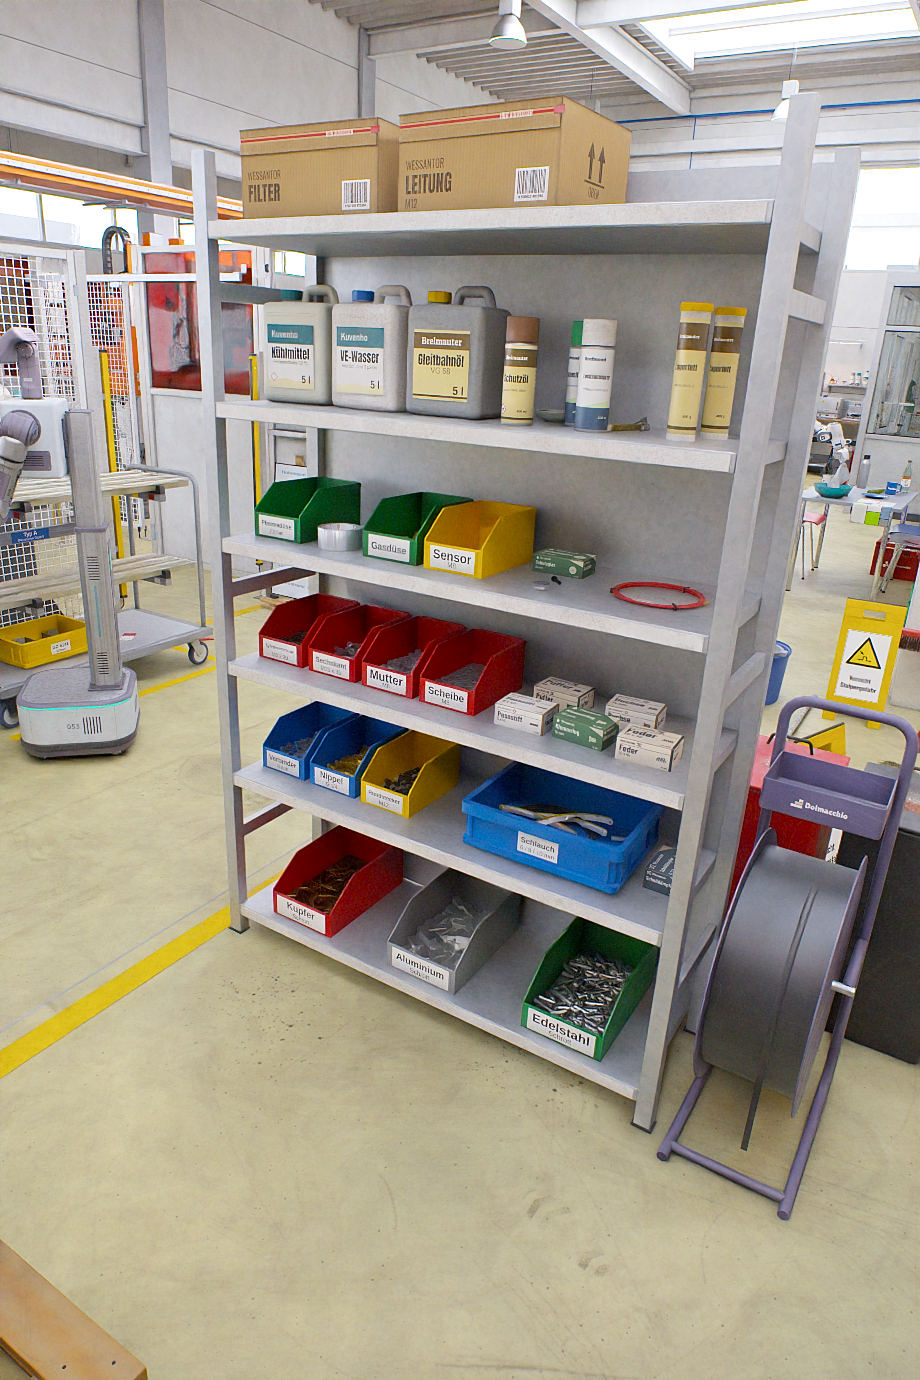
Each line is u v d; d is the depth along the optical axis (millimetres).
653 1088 1944
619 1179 1864
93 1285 1594
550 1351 1527
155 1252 1661
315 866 2645
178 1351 1495
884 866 1907
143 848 2988
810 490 6947
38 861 2881
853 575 7520
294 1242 1696
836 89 13206
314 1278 1631
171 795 3343
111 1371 1329
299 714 2529
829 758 2400
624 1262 1689
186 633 4536
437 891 2479
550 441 1642
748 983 1692
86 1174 1810
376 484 2359
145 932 2566
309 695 2160
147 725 3931
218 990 2353
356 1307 1584
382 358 1928
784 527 1816
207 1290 1598
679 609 1751
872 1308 1620
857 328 13981
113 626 3539
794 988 1655
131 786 3393
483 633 2219
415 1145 1922
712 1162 1887
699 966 2220
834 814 1761
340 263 2225
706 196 1740
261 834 3111
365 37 12214
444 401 1884
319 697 2144
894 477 10428
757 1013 1684
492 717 2021
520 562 2044
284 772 2409
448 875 2515
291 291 2071
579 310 1939
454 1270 1659
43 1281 1453
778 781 1804
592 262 1895
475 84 14589
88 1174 1810
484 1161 1892
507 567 1995
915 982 2146
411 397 1923
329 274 2251
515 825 2002
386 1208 1775
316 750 2357
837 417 14147
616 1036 2117
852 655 4317
